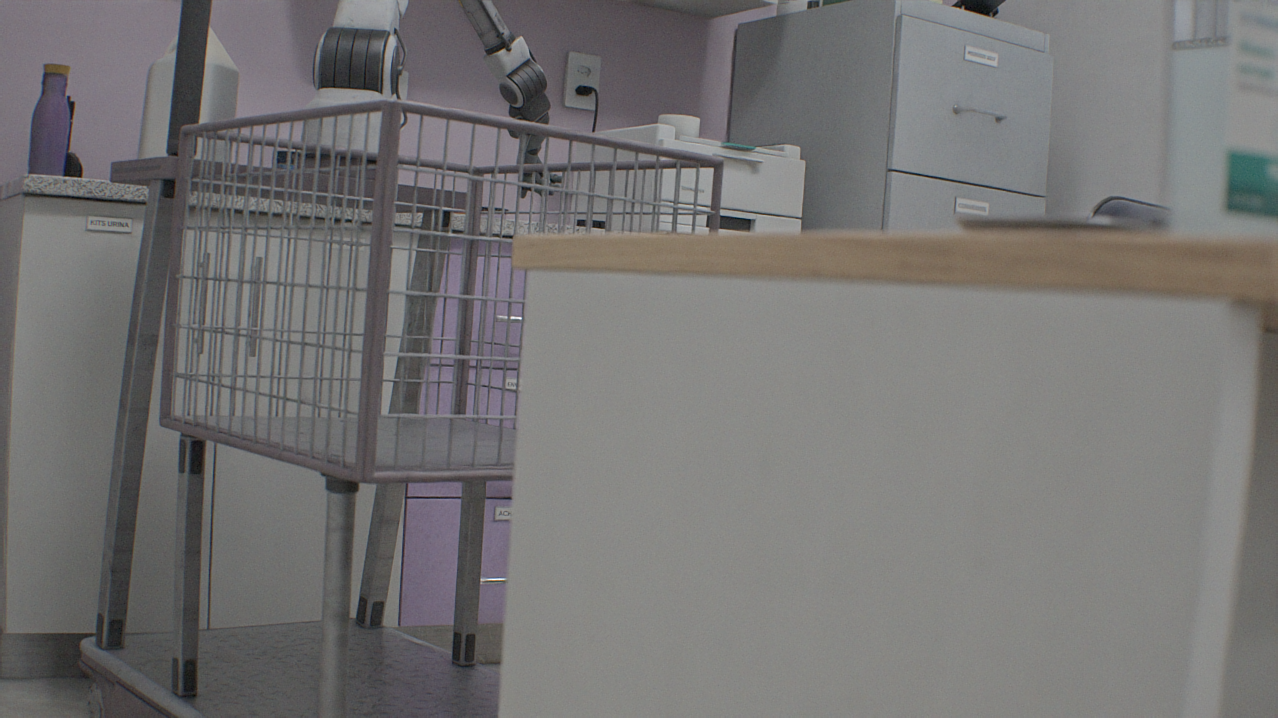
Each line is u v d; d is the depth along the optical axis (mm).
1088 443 594
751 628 793
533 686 1010
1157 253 566
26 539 2251
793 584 763
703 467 841
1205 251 545
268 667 2034
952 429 666
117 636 2024
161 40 2718
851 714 717
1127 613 571
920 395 686
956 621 657
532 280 1037
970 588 650
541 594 1005
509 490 2724
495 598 2725
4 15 2544
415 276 2257
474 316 2660
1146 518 565
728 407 822
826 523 742
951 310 670
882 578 703
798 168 3004
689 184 2865
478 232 2196
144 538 2361
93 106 2657
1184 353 553
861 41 3016
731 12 3291
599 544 939
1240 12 586
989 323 648
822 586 742
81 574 2305
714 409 834
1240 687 996
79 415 2287
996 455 641
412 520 2624
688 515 852
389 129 1481
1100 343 591
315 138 2131
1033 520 619
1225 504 544
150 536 2366
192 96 1951
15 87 2571
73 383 2278
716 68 3410
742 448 809
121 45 2675
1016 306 634
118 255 2303
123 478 1974
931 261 683
